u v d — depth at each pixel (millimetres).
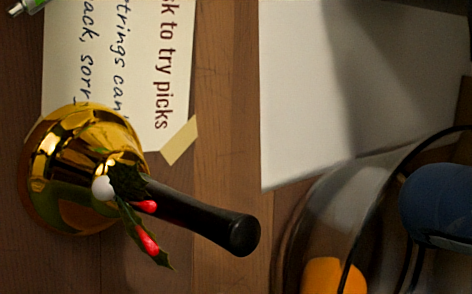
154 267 432
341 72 516
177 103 420
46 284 384
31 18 351
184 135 428
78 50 370
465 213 134
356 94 532
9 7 335
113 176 314
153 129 412
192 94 427
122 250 414
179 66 416
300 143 500
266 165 481
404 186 150
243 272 486
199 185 444
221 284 473
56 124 358
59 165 352
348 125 533
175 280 445
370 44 533
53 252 383
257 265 494
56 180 352
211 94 437
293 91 486
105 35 379
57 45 362
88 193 343
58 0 358
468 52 626
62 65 366
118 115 381
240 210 473
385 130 565
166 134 419
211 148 446
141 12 392
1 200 358
